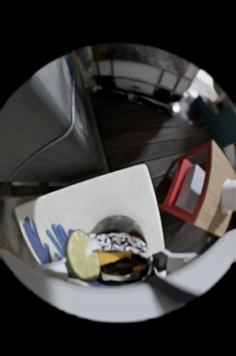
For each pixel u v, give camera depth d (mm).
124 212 166
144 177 169
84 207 168
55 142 144
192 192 438
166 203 555
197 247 640
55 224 167
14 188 224
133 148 712
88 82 793
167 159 703
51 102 70
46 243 164
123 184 169
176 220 674
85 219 167
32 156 142
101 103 749
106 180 170
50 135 125
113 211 167
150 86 467
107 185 169
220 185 237
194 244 646
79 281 155
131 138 718
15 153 97
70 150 217
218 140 584
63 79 85
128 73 378
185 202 436
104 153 715
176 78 261
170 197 539
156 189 692
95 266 59
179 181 543
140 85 492
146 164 704
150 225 164
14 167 130
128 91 651
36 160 174
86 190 170
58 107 90
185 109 735
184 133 715
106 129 726
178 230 667
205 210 235
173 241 662
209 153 269
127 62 252
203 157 697
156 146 710
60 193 171
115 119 732
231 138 355
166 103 583
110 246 64
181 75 198
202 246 636
